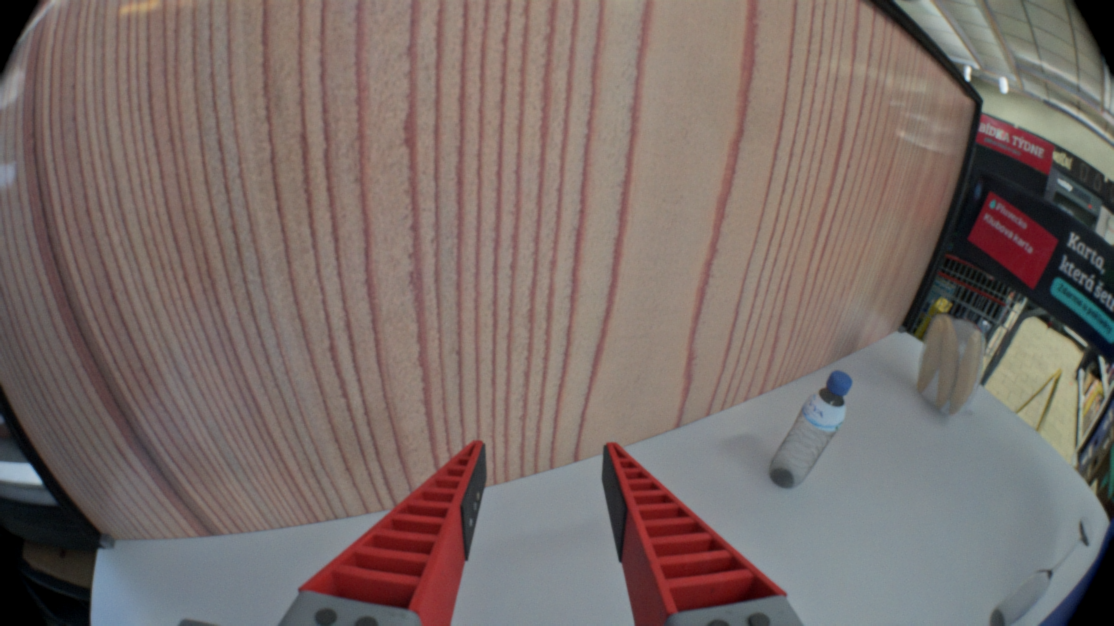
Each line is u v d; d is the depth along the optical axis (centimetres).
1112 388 94.0
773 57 37.9
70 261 19.6
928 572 38.3
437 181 31.8
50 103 13.0
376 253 32.6
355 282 32.9
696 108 37.7
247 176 25.0
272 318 31.0
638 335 50.4
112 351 24.6
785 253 55.4
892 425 66.3
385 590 7.3
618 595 41.2
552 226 38.2
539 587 41.7
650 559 8.4
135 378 26.8
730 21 33.9
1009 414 66.6
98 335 23.3
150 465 30.9
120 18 14.0
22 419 19.5
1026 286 73.2
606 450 15.1
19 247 15.4
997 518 42.7
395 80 26.5
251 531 41.1
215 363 30.3
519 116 31.7
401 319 36.5
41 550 34.8
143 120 19.0
